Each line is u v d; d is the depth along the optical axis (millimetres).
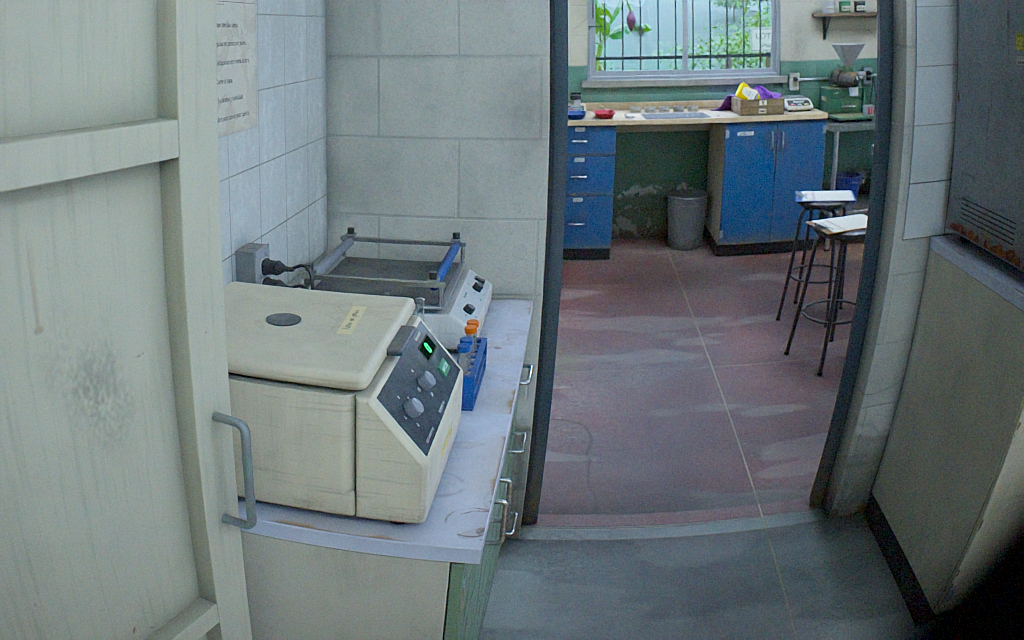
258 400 923
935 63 1555
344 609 855
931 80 1557
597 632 1319
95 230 716
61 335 660
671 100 5006
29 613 544
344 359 939
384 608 840
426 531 862
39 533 586
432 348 1130
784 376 2576
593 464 2188
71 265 683
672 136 4994
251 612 893
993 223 1232
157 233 800
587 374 2935
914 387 1431
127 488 709
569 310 3743
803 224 4171
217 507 804
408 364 1031
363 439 883
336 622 857
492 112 1885
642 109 5034
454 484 985
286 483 910
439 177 1915
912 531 1162
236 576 821
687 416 2419
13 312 611
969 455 1035
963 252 1353
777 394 2435
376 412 881
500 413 1213
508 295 1855
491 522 1135
